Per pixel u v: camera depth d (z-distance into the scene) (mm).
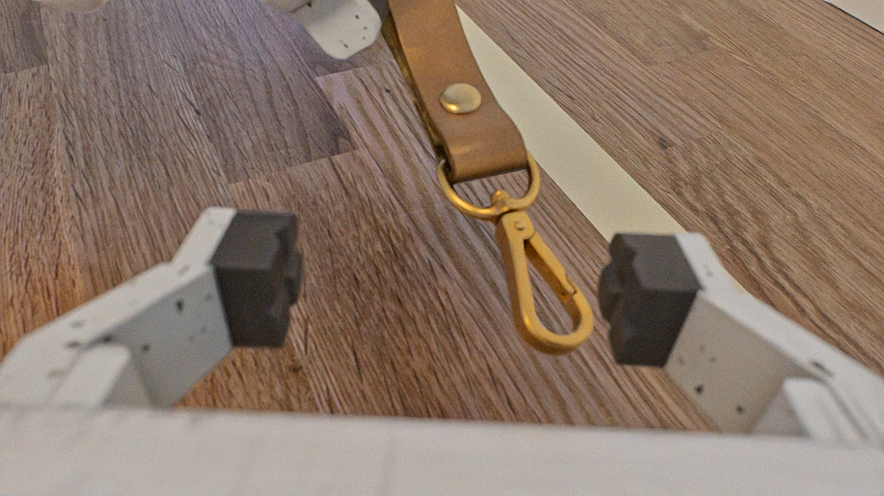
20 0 329
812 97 326
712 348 84
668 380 201
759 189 271
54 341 68
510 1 373
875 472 51
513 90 308
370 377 194
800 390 68
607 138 288
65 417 52
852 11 396
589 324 122
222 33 323
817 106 321
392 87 302
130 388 67
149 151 256
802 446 54
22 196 234
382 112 287
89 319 71
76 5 103
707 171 277
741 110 312
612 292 99
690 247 93
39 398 61
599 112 301
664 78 327
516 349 205
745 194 268
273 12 342
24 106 270
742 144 293
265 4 347
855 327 223
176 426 52
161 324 77
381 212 243
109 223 228
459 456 50
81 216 229
